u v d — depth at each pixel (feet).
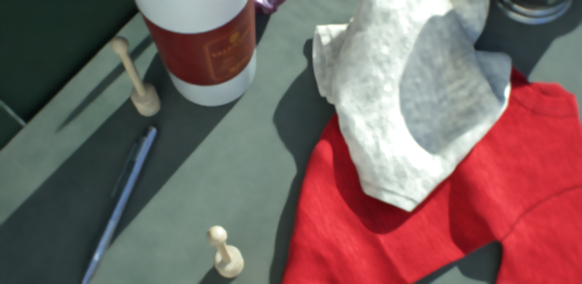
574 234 1.637
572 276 1.603
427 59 1.682
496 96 1.658
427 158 1.630
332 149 1.675
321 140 1.687
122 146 1.731
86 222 1.658
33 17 1.547
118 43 1.432
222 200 1.680
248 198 1.682
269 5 1.736
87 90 1.788
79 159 1.718
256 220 1.661
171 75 1.665
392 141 1.621
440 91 1.687
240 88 1.724
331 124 1.702
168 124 1.753
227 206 1.674
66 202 1.677
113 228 1.625
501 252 1.634
